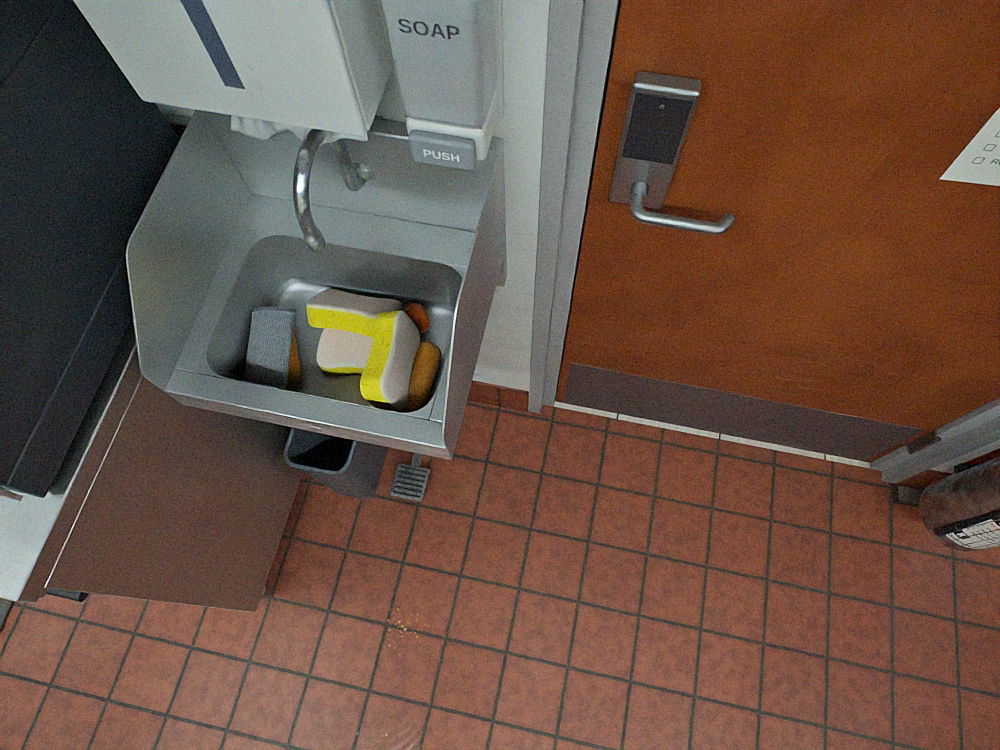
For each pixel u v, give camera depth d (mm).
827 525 1715
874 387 1364
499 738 1538
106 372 917
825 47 692
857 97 739
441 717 1557
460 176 915
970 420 1383
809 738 1528
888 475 1729
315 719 1559
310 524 1737
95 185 806
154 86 737
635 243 1081
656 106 777
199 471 1164
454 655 1609
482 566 1689
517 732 1542
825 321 1174
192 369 950
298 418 920
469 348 916
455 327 780
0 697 1588
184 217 908
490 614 1644
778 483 1759
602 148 897
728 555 1689
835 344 1240
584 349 1494
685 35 714
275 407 925
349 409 923
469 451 1807
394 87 827
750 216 960
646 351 1436
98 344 864
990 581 1655
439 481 1776
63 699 1585
